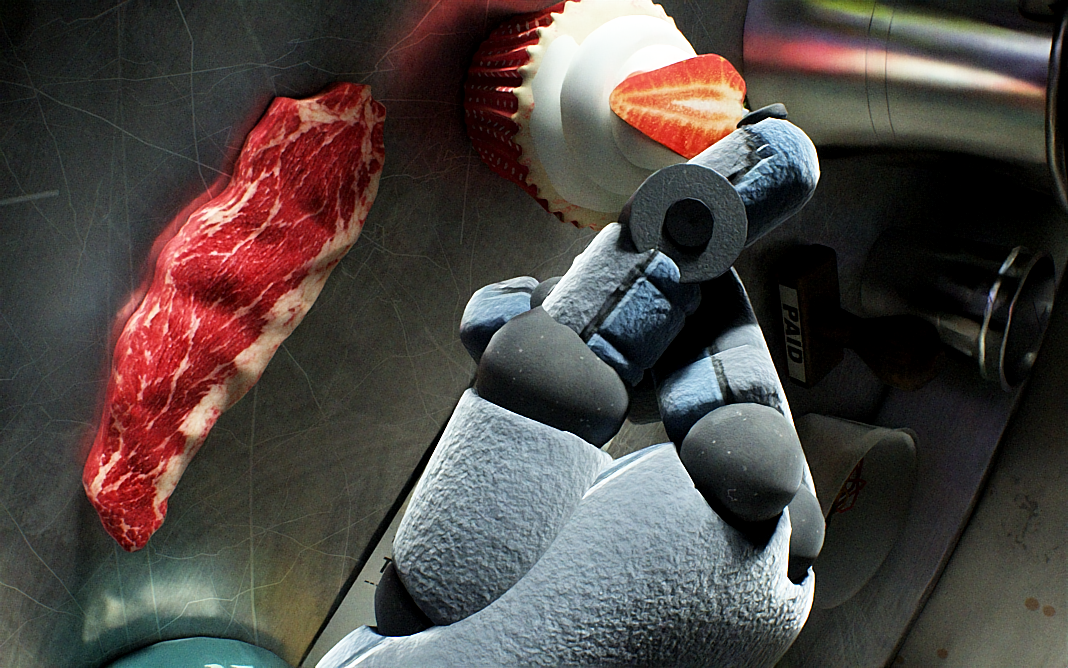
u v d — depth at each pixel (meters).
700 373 0.122
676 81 0.203
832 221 0.378
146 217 0.198
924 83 0.261
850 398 0.436
